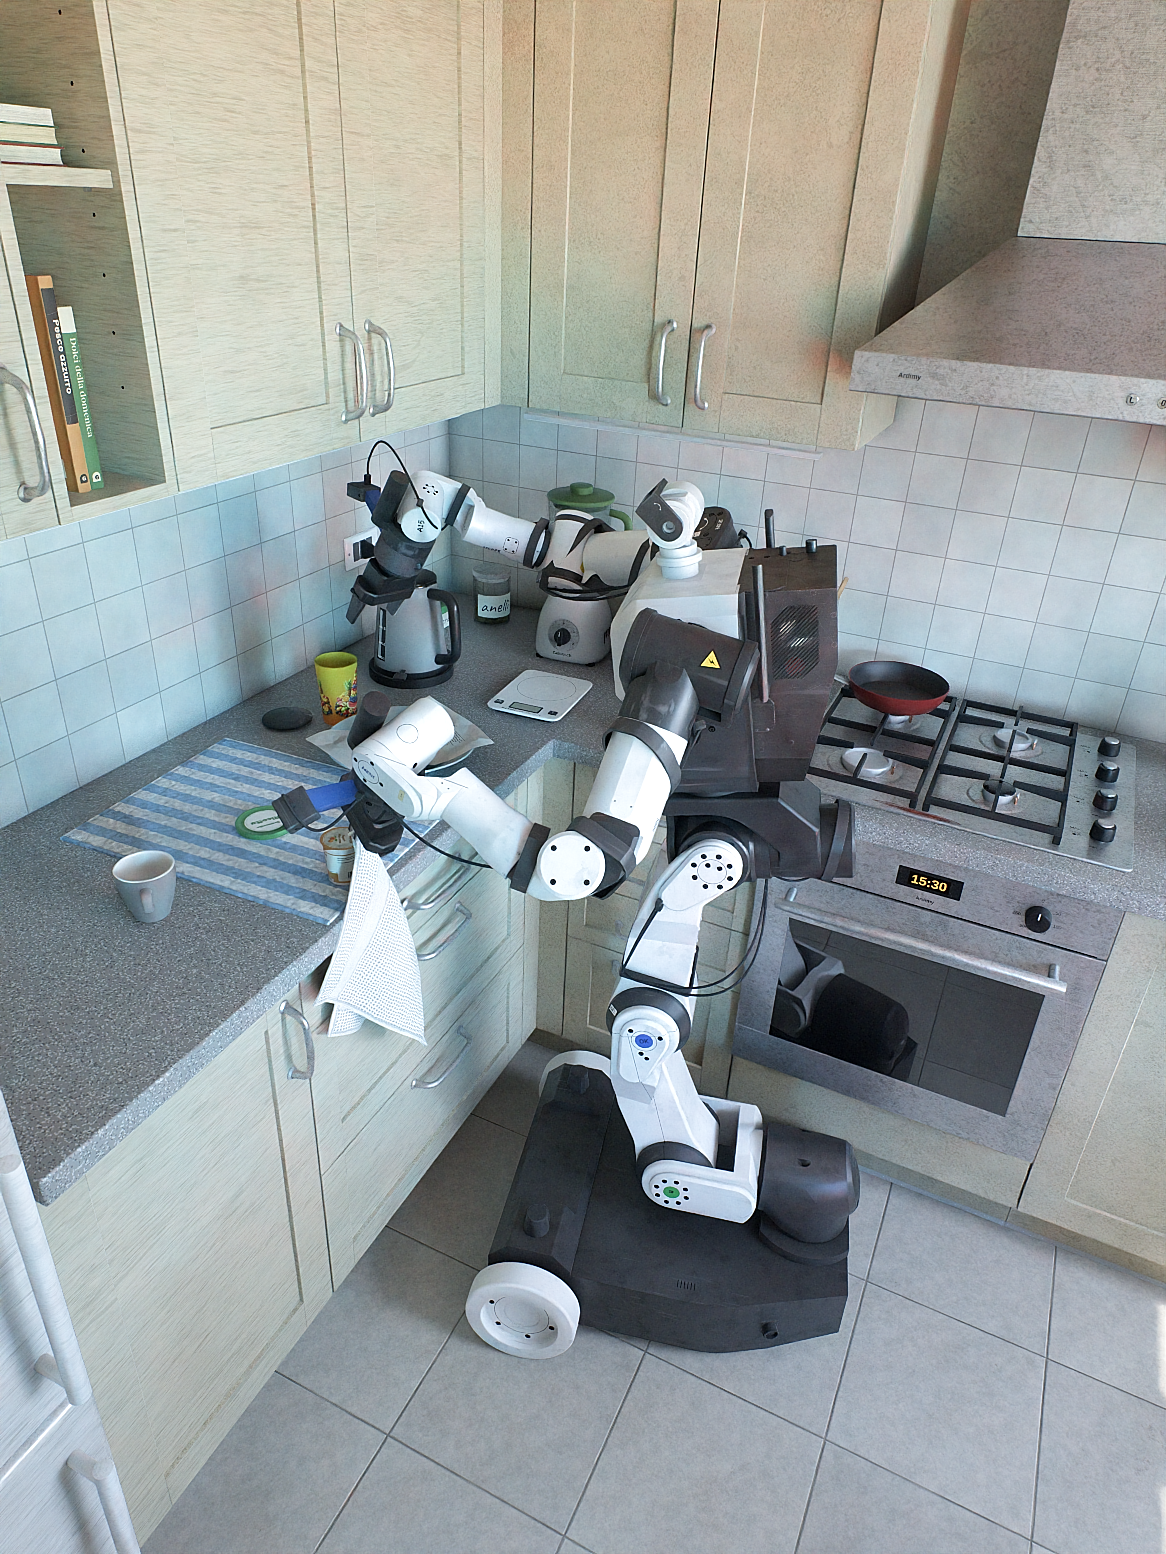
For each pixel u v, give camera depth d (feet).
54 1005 4.312
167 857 4.838
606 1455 5.708
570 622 7.518
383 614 7.031
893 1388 6.104
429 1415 5.851
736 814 4.979
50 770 5.625
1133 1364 6.304
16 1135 3.729
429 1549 5.284
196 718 6.527
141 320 4.167
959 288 5.357
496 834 3.987
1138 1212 6.391
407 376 5.872
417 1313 6.370
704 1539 5.378
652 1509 5.487
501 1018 7.396
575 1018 7.779
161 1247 4.501
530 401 6.704
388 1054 5.964
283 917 4.890
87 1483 3.939
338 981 5.007
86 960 4.565
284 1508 5.417
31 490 3.843
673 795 5.044
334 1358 6.108
